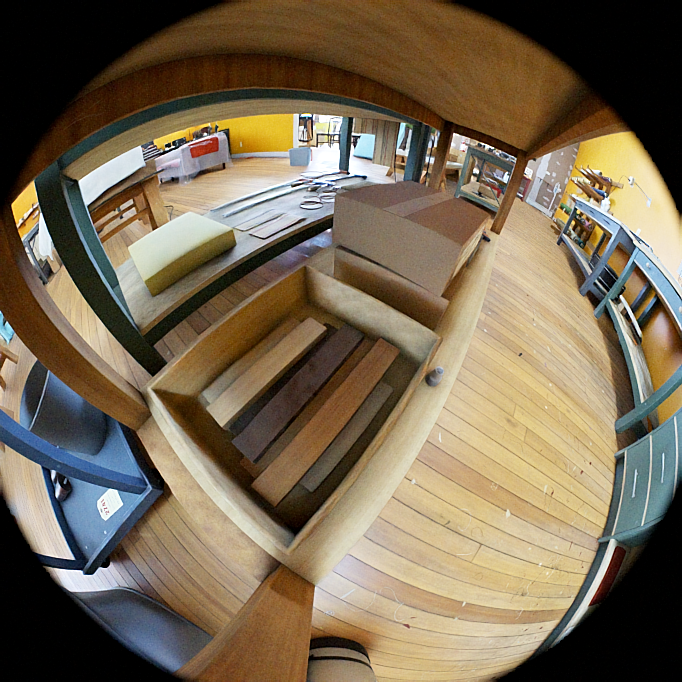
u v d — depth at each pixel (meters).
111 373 0.294
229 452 0.353
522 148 0.578
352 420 0.385
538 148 0.311
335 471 0.351
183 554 0.312
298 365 0.443
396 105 0.467
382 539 0.400
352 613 0.272
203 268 0.576
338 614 0.269
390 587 0.319
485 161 2.370
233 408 0.359
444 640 0.170
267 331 0.508
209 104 0.226
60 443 0.200
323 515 0.222
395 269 0.471
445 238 0.349
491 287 0.988
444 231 0.359
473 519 0.414
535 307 0.950
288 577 0.218
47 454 0.085
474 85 0.171
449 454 0.526
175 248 0.525
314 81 0.252
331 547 0.279
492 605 0.221
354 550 0.383
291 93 0.328
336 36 0.090
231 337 0.417
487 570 0.310
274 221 0.752
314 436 0.344
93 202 0.526
